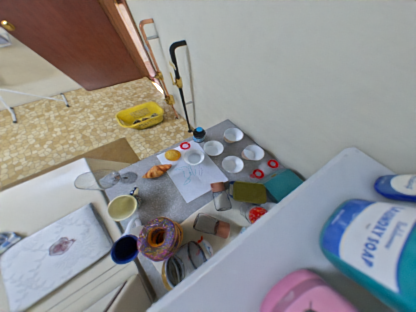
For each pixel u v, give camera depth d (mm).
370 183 259
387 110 231
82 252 409
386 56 194
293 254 199
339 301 140
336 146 349
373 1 174
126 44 1619
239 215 501
